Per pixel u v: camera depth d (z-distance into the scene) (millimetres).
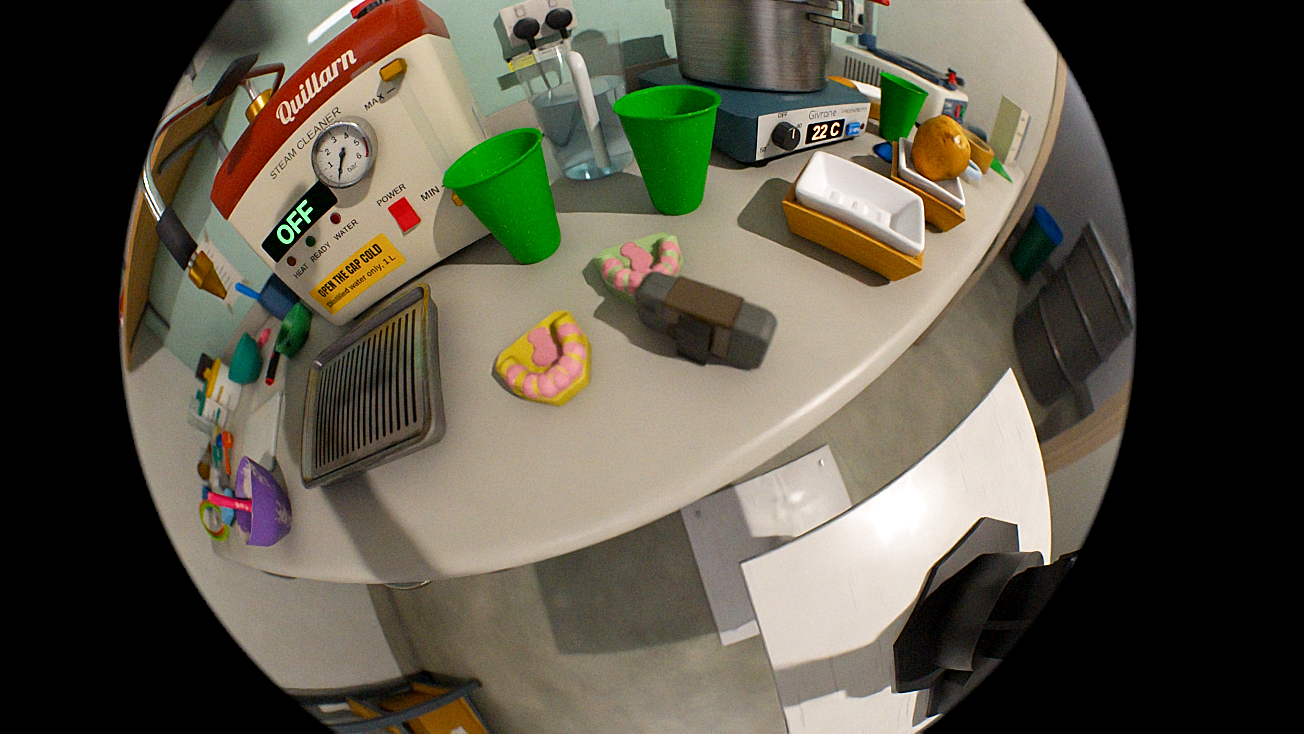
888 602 121
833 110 259
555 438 186
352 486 180
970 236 202
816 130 276
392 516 164
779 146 268
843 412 915
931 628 73
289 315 316
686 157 215
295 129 116
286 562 121
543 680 537
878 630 106
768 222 254
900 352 177
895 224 201
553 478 172
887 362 174
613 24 388
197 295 218
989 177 252
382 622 554
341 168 162
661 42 441
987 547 91
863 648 100
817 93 261
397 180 208
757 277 224
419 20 120
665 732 351
